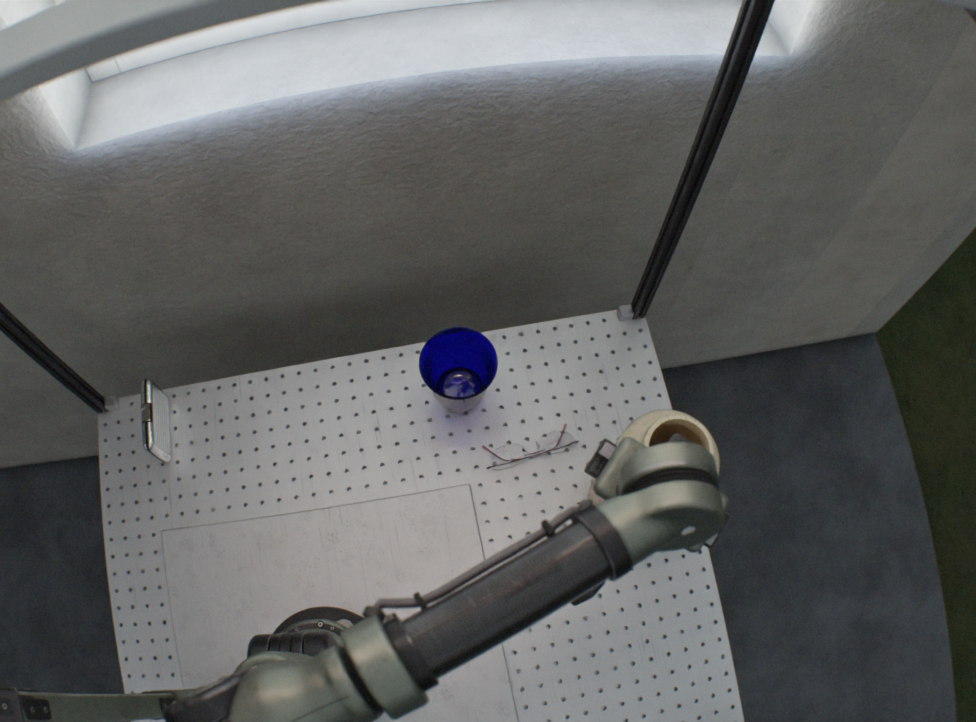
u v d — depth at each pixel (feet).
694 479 1.376
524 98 2.835
